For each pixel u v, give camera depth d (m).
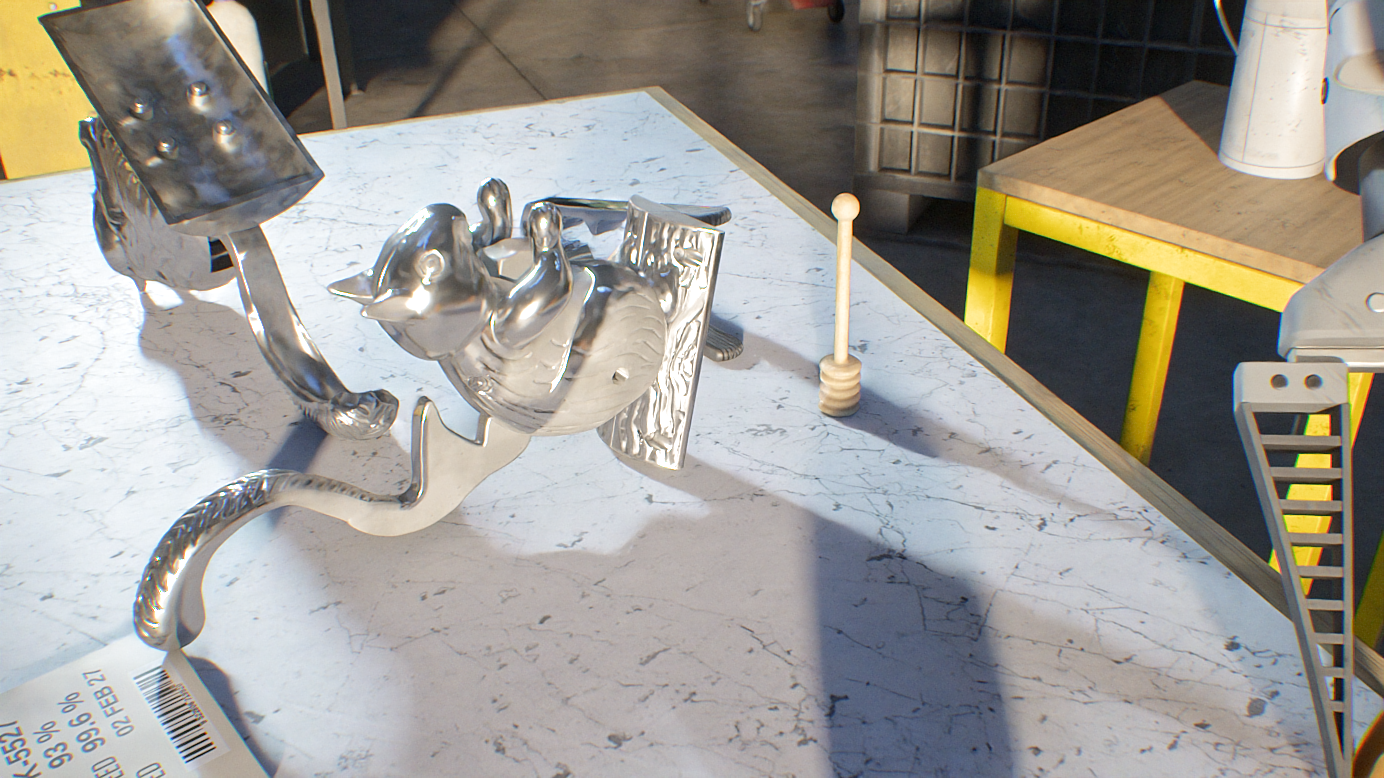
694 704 0.420
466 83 4.231
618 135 0.969
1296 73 1.002
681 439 0.540
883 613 0.458
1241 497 1.945
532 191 0.864
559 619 0.461
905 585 0.472
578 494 0.533
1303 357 0.348
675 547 0.498
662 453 0.544
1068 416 0.582
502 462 0.513
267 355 0.584
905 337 0.652
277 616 0.467
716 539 0.502
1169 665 0.428
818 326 0.667
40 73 2.740
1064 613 0.455
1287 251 0.912
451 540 0.507
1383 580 1.336
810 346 0.647
